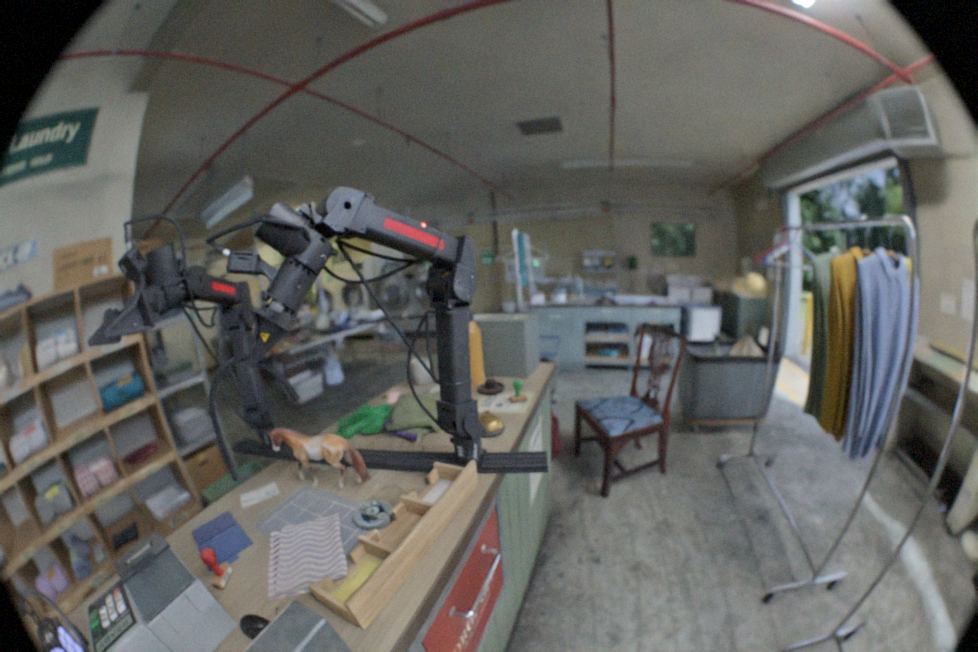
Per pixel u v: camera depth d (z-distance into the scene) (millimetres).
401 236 482
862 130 1029
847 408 780
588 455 2321
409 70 2032
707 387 2205
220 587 328
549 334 4220
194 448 1600
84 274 585
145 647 118
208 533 438
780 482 1581
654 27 1335
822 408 872
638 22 1321
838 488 1302
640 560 1337
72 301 634
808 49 776
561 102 2865
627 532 1539
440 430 888
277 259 7668
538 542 1378
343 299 7524
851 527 978
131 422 1069
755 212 4593
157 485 1192
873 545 770
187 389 4818
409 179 5505
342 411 3449
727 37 1156
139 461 944
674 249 6476
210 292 500
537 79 2373
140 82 516
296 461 752
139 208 2421
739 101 2076
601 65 2035
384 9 1167
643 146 4062
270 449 760
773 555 1094
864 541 837
